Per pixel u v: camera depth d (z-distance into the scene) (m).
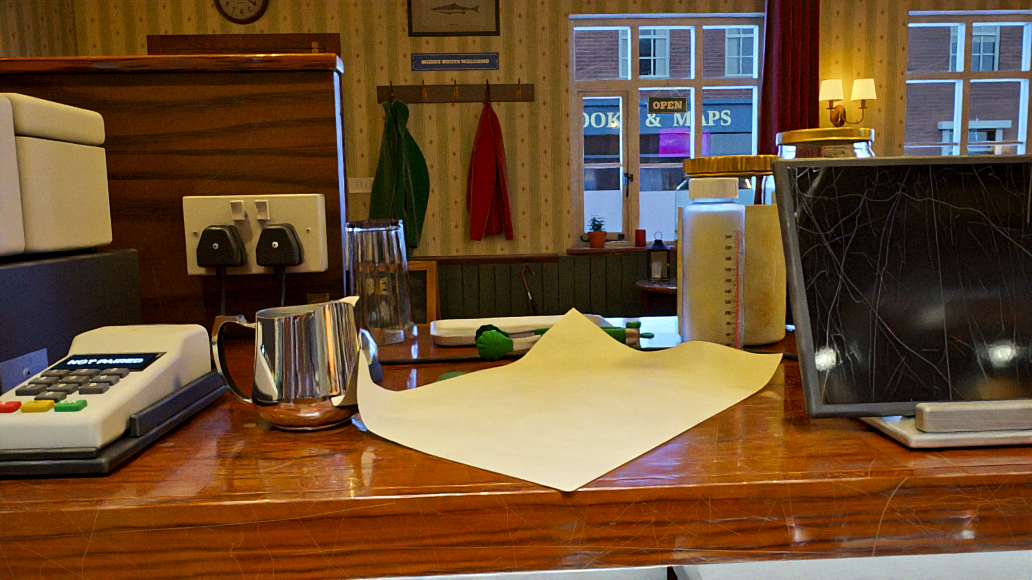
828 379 0.474
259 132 0.853
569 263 4.531
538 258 4.499
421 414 0.531
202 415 0.554
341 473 0.427
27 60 0.827
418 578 0.679
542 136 4.439
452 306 4.526
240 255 0.818
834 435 0.477
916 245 0.502
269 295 0.874
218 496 0.397
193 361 0.561
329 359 0.500
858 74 4.487
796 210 0.505
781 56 4.325
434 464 0.439
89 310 0.688
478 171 4.321
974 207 0.511
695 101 4.568
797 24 4.246
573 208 4.605
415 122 4.396
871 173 0.515
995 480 0.407
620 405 0.551
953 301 0.492
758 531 0.404
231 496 0.397
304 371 0.494
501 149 4.314
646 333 0.763
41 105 0.636
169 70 0.837
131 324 0.769
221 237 0.804
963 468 0.415
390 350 0.788
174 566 0.391
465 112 4.403
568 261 4.529
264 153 0.856
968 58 4.618
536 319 0.906
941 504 0.408
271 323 0.496
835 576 0.639
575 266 4.535
